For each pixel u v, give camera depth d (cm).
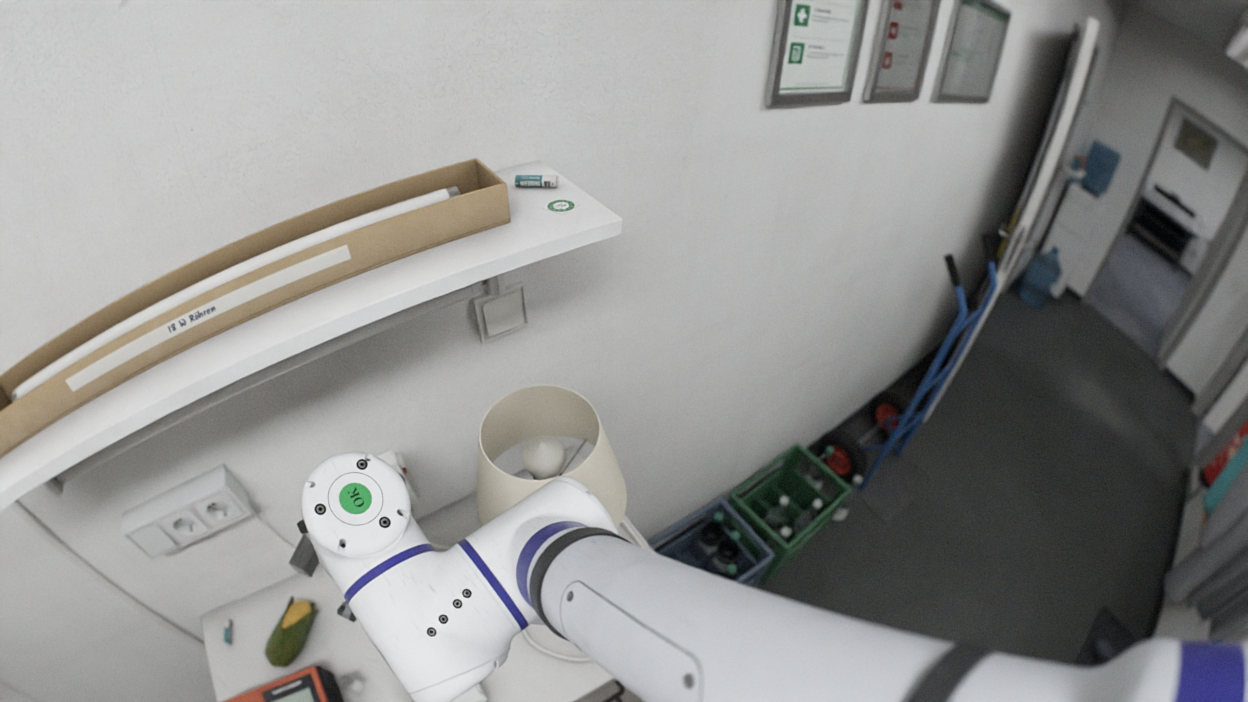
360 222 45.1
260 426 58.9
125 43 23.7
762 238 101.7
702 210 86.5
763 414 158.5
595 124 64.1
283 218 46.7
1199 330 233.7
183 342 34.2
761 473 173.8
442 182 51.1
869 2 75.4
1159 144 218.2
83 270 31.9
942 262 184.9
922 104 106.9
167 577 58.7
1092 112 252.2
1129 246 458.1
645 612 24.8
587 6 52.1
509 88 54.0
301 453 66.1
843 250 125.8
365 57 41.8
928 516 193.2
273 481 65.2
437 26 44.2
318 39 37.5
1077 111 220.1
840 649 16.7
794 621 19.6
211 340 35.9
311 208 48.3
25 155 20.6
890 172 116.9
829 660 16.4
